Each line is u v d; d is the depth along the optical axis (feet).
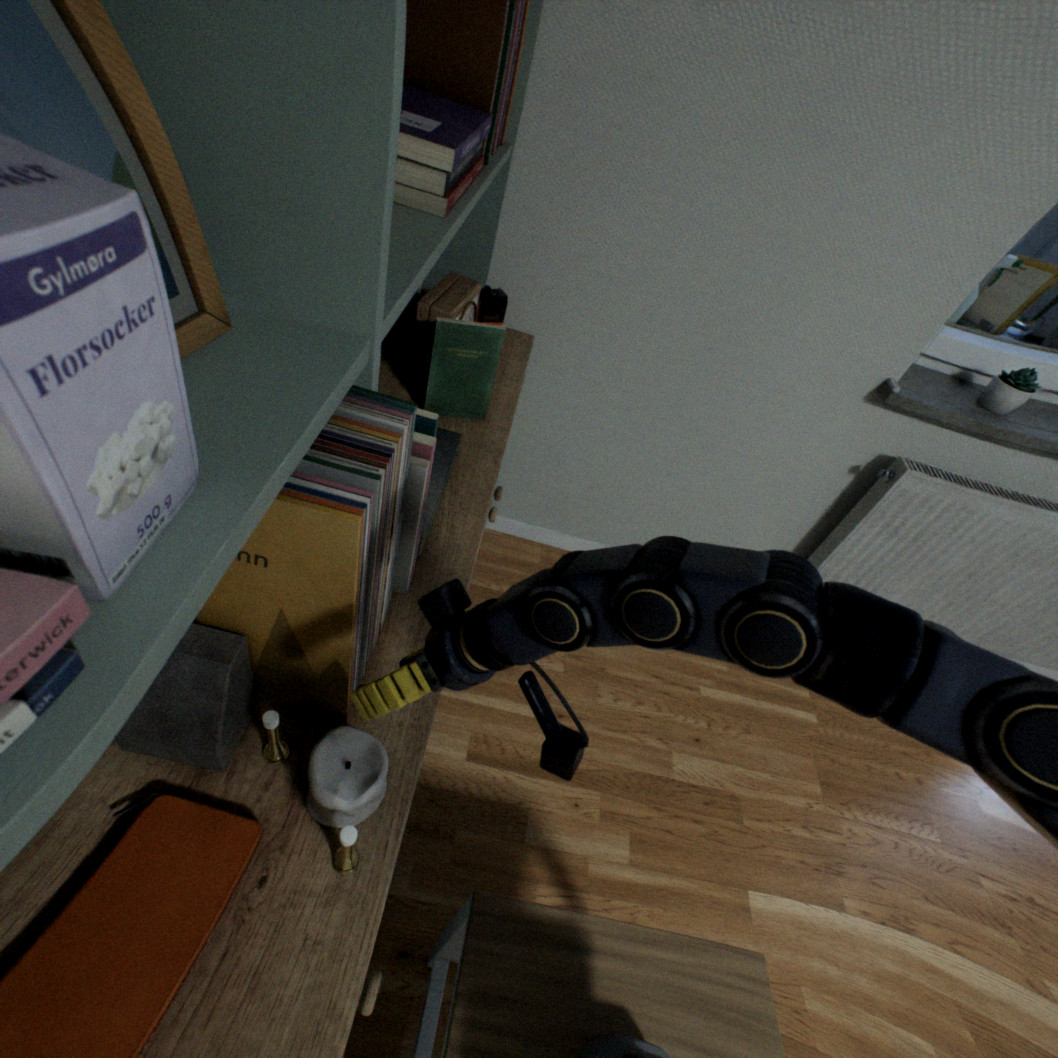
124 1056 1.372
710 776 4.610
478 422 3.438
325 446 1.464
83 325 0.689
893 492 4.608
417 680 1.267
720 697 5.171
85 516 0.773
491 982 2.111
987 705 0.786
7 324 0.602
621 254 3.955
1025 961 4.339
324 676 1.827
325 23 1.126
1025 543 4.827
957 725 0.805
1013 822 5.065
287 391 1.334
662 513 5.503
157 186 1.174
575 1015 2.112
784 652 0.864
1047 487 4.810
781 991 3.705
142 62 1.221
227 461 1.139
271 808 1.774
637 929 2.352
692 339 4.304
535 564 5.706
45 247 0.626
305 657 1.761
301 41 1.148
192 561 0.965
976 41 3.137
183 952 1.461
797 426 4.696
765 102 3.292
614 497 5.437
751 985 2.327
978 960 4.227
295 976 1.526
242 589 1.557
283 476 1.200
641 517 5.569
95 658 0.816
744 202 3.647
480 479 3.089
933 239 3.663
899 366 4.248
